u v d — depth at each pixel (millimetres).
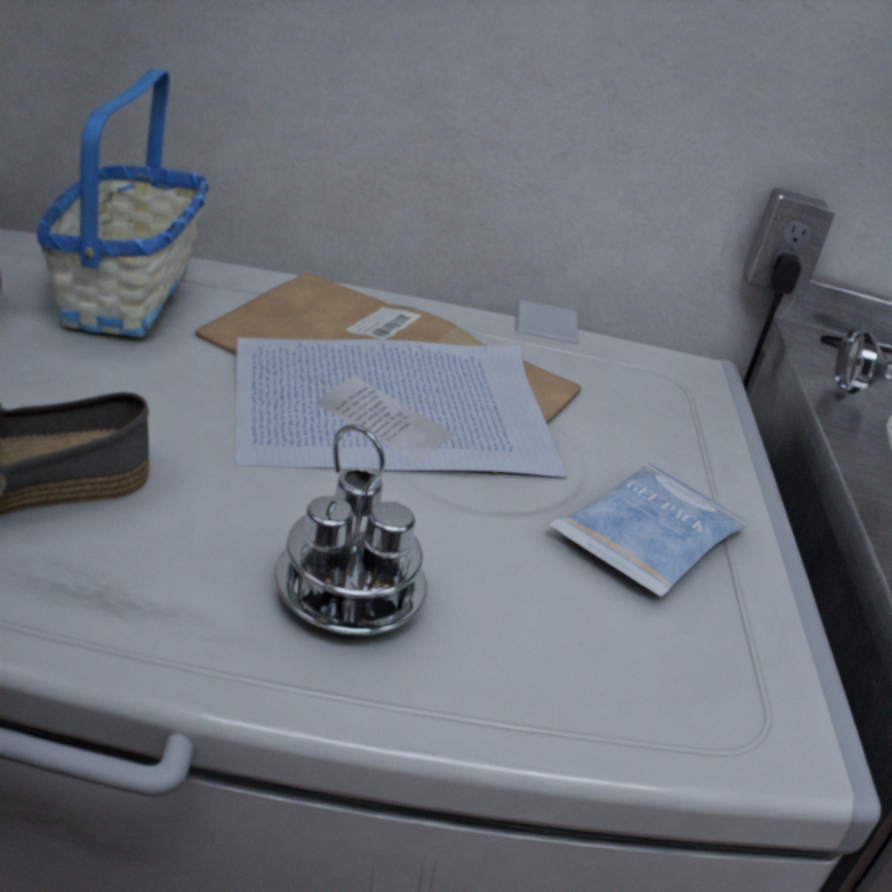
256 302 1014
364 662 680
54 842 643
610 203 1210
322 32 1030
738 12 1097
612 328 1304
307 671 654
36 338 840
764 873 747
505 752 659
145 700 582
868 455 1076
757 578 909
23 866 657
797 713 782
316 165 1120
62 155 1036
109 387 821
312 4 1008
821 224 1220
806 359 1229
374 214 1169
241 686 622
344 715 636
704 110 1161
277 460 823
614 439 1023
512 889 720
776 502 1021
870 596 914
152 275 850
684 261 1267
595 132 1157
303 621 690
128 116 1031
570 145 1162
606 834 711
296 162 1113
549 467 940
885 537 952
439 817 675
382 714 649
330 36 1035
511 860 700
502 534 845
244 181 1112
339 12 1021
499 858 697
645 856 715
